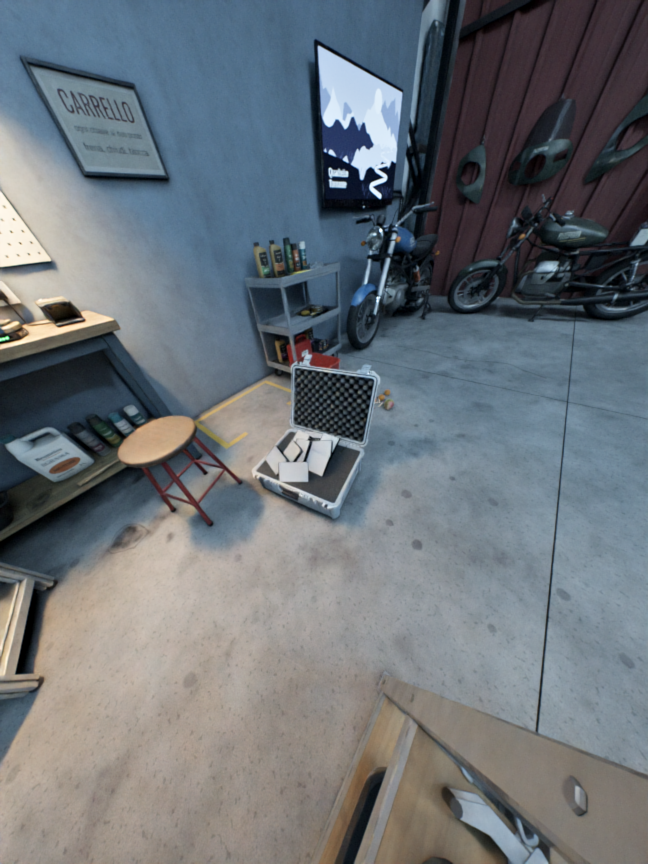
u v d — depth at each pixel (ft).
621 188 7.935
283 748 2.042
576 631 2.392
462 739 0.658
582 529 3.119
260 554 3.341
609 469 3.752
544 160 8.557
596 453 4.012
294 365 4.110
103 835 1.824
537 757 0.427
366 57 6.043
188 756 2.066
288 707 2.218
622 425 4.426
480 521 3.350
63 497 3.753
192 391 6.005
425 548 3.157
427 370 6.875
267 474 3.838
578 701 2.058
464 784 0.968
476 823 0.845
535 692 2.123
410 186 10.781
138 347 4.761
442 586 2.810
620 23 6.542
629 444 4.077
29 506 3.687
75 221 3.538
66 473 4.029
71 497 3.820
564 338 7.469
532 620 2.492
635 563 2.771
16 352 2.545
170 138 3.953
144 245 4.229
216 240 5.074
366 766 1.748
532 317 8.795
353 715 2.138
